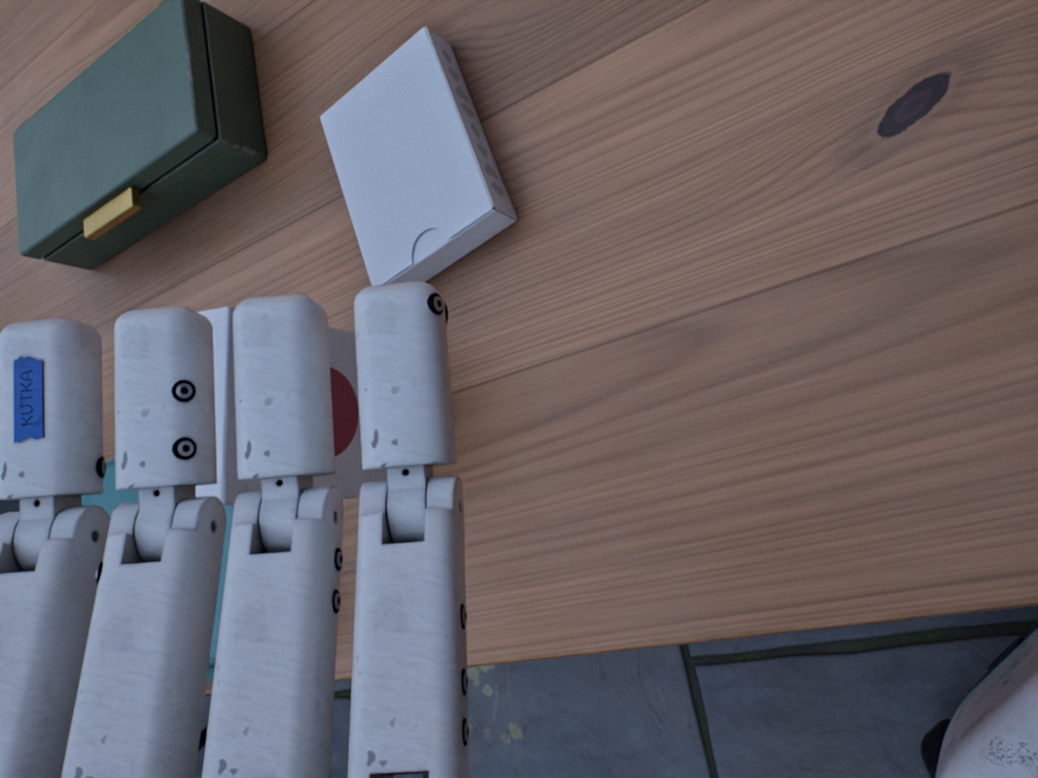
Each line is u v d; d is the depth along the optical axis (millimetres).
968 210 228
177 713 110
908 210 237
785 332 253
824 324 247
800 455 247
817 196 252
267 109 403
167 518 123
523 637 295
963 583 221
